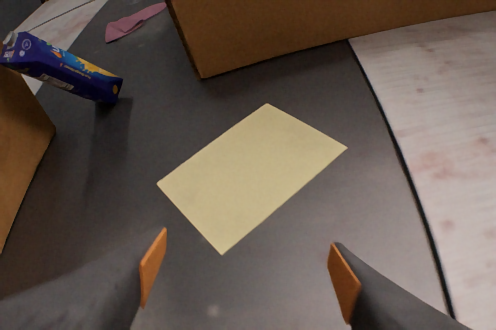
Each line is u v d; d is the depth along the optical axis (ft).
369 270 0.389
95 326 0.238
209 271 0.785
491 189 0.719
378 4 1.215
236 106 1.181
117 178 1.084
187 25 1.178
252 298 0.714
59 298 0.250
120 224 0.948
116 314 0.278
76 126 1.382
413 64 1.116
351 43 1.293
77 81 1.205
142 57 1.659
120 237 0.915
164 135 1.172
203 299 0.738
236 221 0.862
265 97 1.176
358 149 0.923
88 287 0.280
